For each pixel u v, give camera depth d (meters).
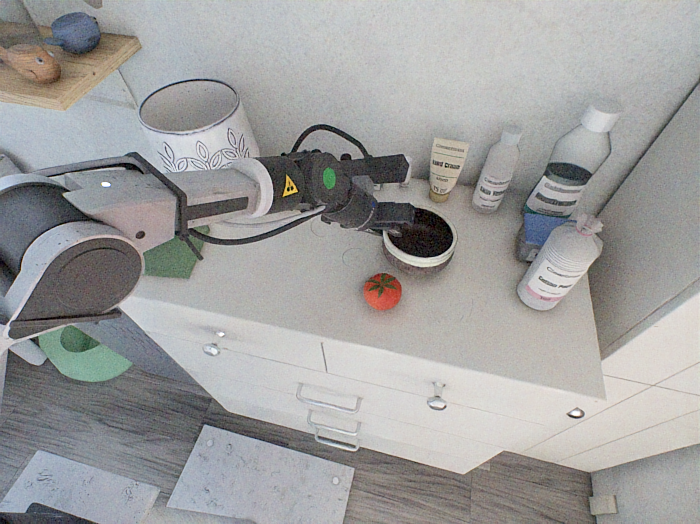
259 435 1.269
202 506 1.143
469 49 0.561
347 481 1.173
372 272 0.618
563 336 0.544
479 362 0.523
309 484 1.170
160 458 1.235
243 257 0.641
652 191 0.567
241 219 0.694
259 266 0.629
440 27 0.548
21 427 1.304
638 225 0.585
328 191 0.419
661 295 0.504
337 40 0.597
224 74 0.693
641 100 0.562
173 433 1.279
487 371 0.516
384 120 0.688
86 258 0.222
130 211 0.249
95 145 0.938
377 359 0.584
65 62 0.620
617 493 1.046
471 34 0.545
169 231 0.283
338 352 0.600
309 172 0.398
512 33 0.533
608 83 0.554
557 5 0.496
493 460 1.212
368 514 1.133
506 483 1.174
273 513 1.128
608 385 0.675
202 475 1.192
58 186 0.262
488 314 0.567
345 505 1.136
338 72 0.637
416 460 1.133
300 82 0.669
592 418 0.809
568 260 0.472
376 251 0.644
